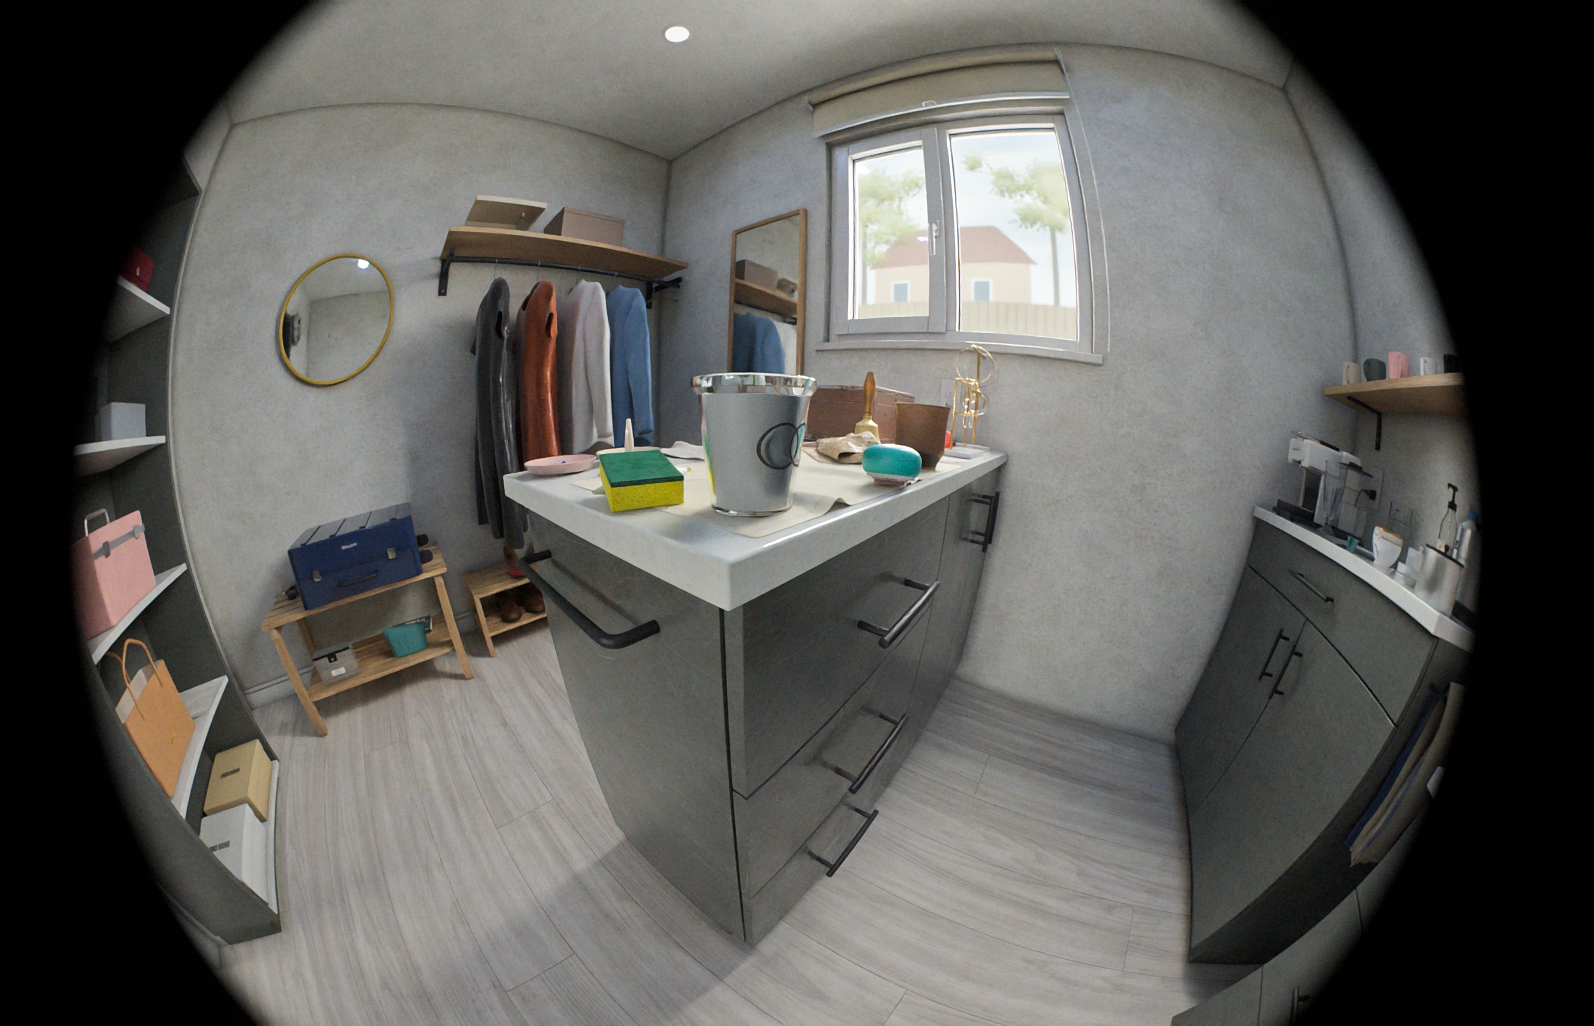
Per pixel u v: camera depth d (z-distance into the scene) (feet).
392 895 1.254
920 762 3.409
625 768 1.676
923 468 1.811
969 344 3.612
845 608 1.231
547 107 3.123
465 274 3.761
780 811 1.246
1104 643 3.349
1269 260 1.071
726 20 2.050
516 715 3.649
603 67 2.593
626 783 1.763
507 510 4.031
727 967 1.591
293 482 2.511
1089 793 2.619
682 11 1.805
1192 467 2.422
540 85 2.566
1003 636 4.152
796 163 4.144
